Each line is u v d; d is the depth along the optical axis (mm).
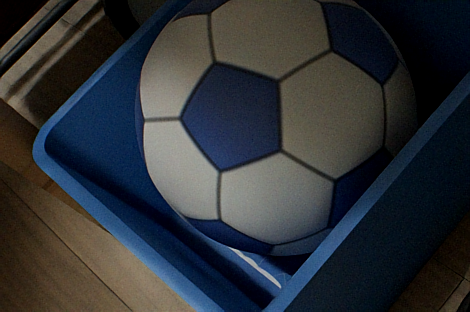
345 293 435
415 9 487
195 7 415
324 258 374
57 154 487
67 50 766
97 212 433
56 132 487
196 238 589
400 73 446
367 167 427
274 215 419
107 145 524
